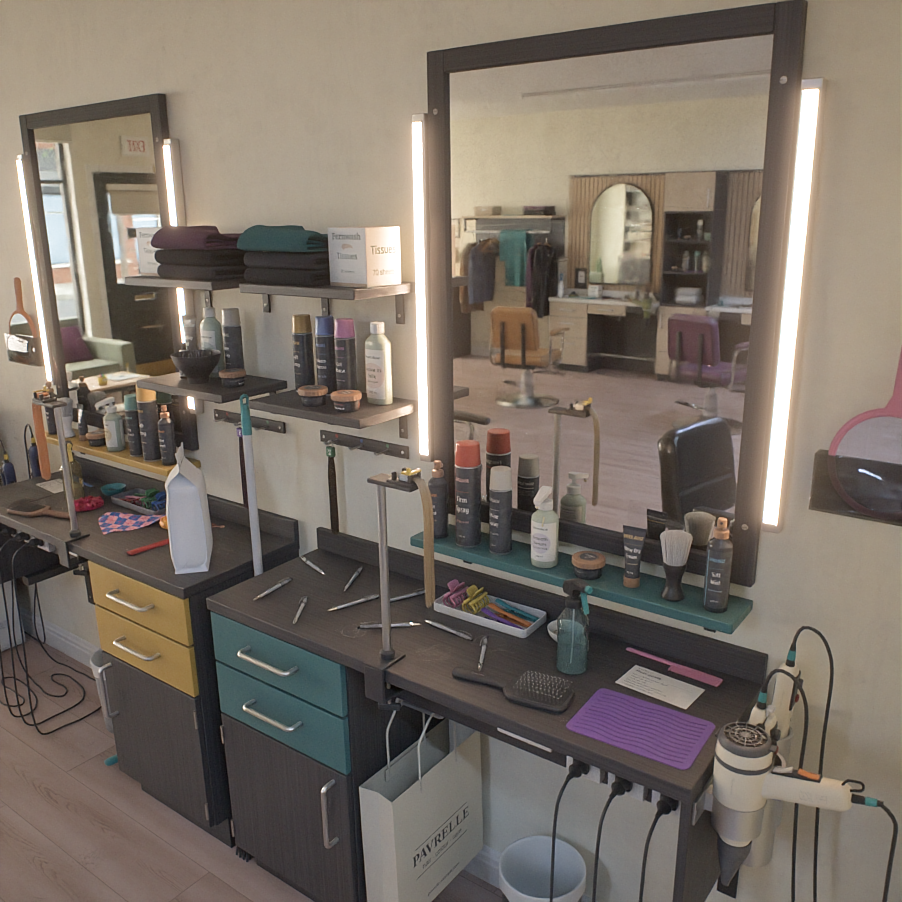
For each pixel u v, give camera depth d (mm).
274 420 2336
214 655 2211
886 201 1336
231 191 2232
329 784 1892
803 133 1354
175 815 2511
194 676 2171
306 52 1970
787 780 1316
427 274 1877
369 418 1859
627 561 1678
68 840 2409
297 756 1968
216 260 2046
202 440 2563
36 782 2659
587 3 1548
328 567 2205
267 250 1878
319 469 2280
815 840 1562
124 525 2513
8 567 2938
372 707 1909
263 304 2249
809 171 1362
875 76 1304
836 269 1404
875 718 1539
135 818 2498
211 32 2140
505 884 1899
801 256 1400
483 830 2229
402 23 1795
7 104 2781
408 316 1973
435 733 2110
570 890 2016
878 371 1402
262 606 1991
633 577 1679
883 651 1503
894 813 1558
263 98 2086
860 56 1310
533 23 1620
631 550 1672
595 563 1708
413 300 1953
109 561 2275
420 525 2106
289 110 2044
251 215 2208
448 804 2019
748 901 1792
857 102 1327
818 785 1288
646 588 1682
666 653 1749
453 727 1998
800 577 1563
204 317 2421
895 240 1342
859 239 1372
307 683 1879
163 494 2603
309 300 2154
